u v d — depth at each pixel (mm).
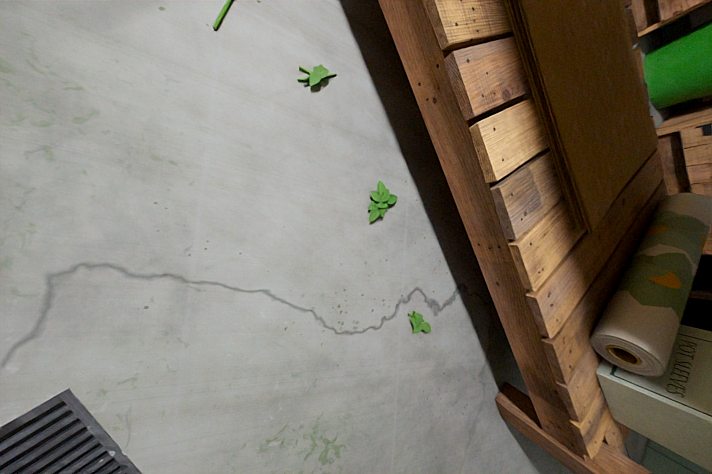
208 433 352
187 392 342
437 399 556
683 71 1181
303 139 430
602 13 467
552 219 399
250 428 377
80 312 296
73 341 292
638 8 1187
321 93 448
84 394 295
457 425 583
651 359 374
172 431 333
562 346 401
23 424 280
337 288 451
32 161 281
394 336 507
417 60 360
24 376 274
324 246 442
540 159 387
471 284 621
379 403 485
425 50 341
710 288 565
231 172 376
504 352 675
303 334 420
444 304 575
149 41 334
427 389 544
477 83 321
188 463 340
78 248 297
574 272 427
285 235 411
